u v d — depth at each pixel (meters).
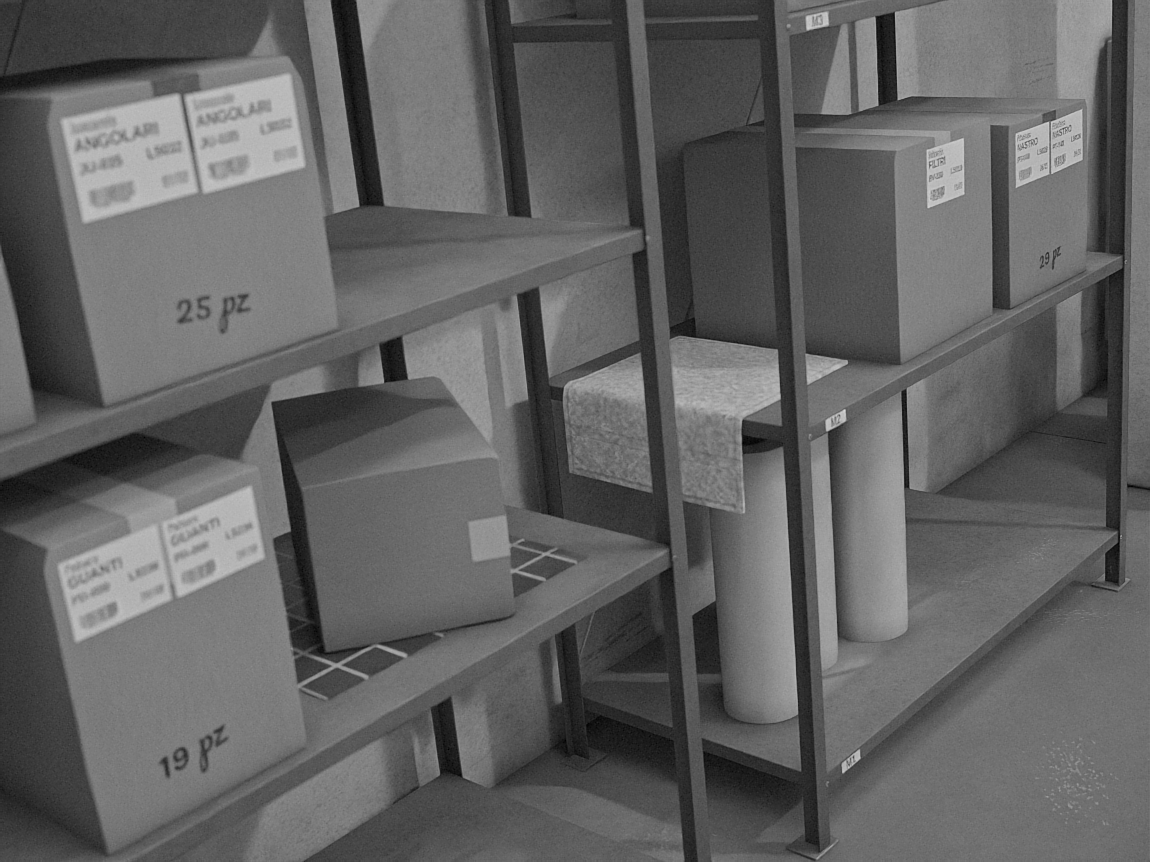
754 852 2.330
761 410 2.203
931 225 2.346
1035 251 2.595
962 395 3.604
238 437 2.088
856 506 2.590
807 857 2.304
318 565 1.700
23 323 1.375
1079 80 3.824
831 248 2.351
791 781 2.326
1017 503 3.473
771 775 2.525
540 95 2.423
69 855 1.407
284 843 2.253
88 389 1.331
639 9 1.731
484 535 1.743
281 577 1.952
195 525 1.412
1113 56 2.736
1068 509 3.415
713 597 2.971
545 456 2.461
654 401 1.884
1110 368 2.918
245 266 1.405
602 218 2.574
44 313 1.342
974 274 2.473
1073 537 2.989
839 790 2.465
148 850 1.405
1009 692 2.700
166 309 1.351
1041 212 2.590
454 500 1.722
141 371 1.342
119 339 1.322
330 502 1.684
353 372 2.221
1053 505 3.443
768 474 2.315
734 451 2.191
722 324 2.534
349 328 1.497
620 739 2.677
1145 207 3.277
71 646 1.338
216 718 1.463
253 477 1.452
